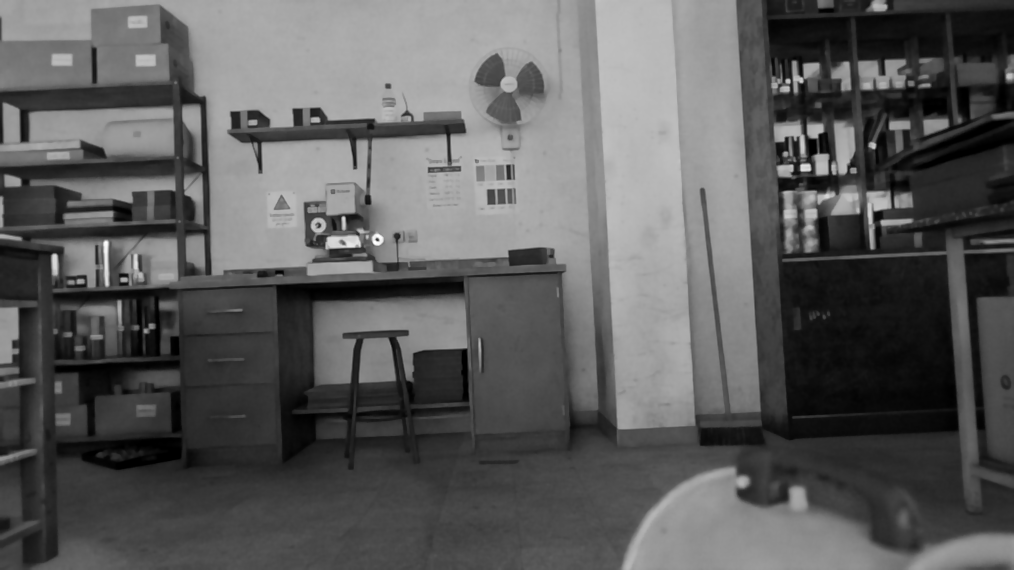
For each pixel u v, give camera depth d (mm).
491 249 4074
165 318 4041
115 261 4051
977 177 1937
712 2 3808
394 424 4023
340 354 4041
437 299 4059
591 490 2623
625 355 3407
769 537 846
